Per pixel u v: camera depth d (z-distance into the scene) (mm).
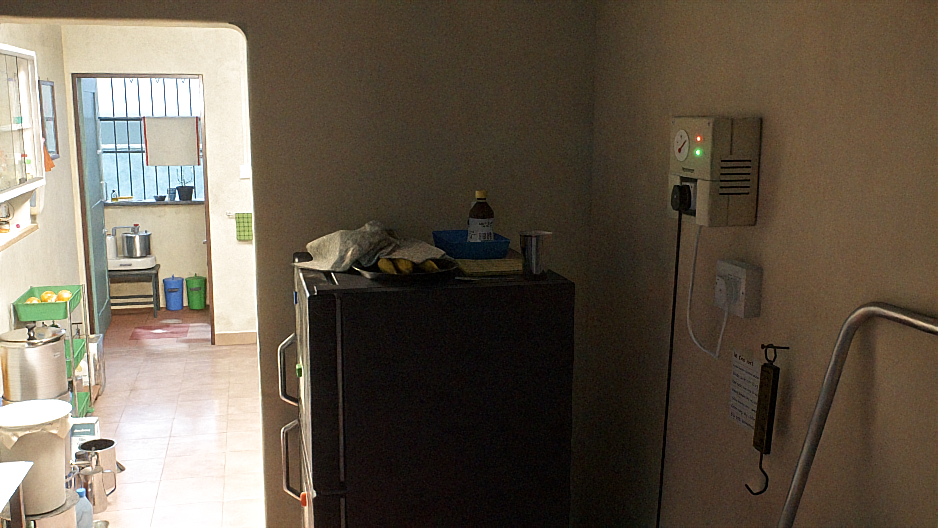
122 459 4758
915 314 1266
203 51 6612
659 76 2051
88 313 6755
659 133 2062
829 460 1496
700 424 1925
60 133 6197
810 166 1515
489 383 1863
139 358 6642
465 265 2019
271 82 2233
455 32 2319
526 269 1885
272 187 2278
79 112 6544
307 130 2274
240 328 7025
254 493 4348
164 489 4390
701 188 1675
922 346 1278
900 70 1299
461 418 1861
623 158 2263
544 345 1877
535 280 1883
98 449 4473
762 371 1605
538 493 1933
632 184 2217
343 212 2331
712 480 1884
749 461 1739
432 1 2292
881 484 1373
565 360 1894
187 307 8306
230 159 6789
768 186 1639
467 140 2376
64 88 6396
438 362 1828
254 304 7019
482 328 1838
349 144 2304
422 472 1862
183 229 8262
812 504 1547
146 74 6567
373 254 2025
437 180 2376
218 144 6750
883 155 1340
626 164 2247
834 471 1484
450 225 2405
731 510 1813
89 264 6704
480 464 1889
